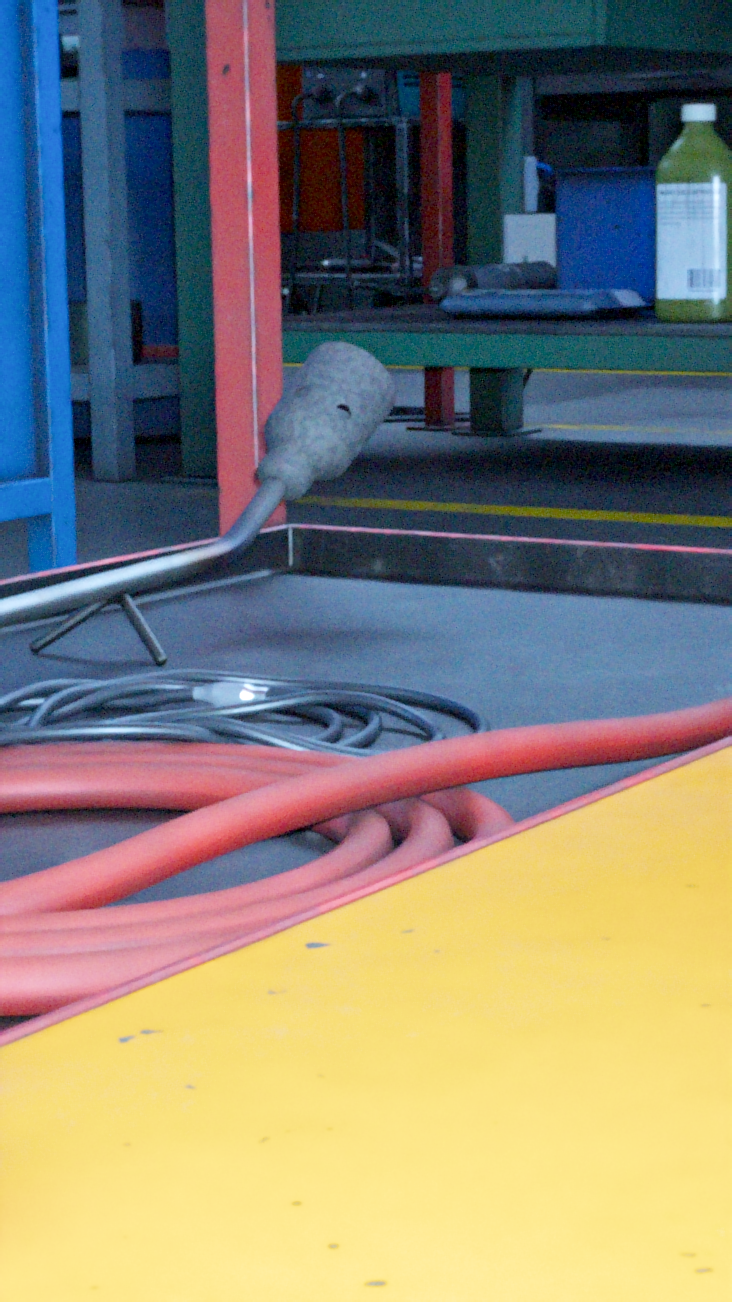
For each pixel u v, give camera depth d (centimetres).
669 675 105.2
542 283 374.8
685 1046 48.9
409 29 324.5
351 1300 38.0
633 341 309.2
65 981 62.4
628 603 123.5
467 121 396.2
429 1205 41.5
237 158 132.7
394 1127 44.9
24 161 186.3
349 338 329.6
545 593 127.0
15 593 119.2
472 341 320.5
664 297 315.6
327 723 95.8
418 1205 41.5
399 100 574.2
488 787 86.1
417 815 76.5
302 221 637.4
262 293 134.0
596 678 104.9
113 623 120.5
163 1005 51.9
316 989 52.8
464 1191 42.0
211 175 133.7
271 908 66.9
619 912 58.0
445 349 322.6
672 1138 44.2
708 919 57.3
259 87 132.5
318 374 122.9
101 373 344.4
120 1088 47.1
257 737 86.6
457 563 131.6
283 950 55.5
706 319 313.5
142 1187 42.4
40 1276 39.0
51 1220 41.1
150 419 397.9
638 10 317.2
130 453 347.4
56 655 112.4
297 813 74.3
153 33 643.3
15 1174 43.1
